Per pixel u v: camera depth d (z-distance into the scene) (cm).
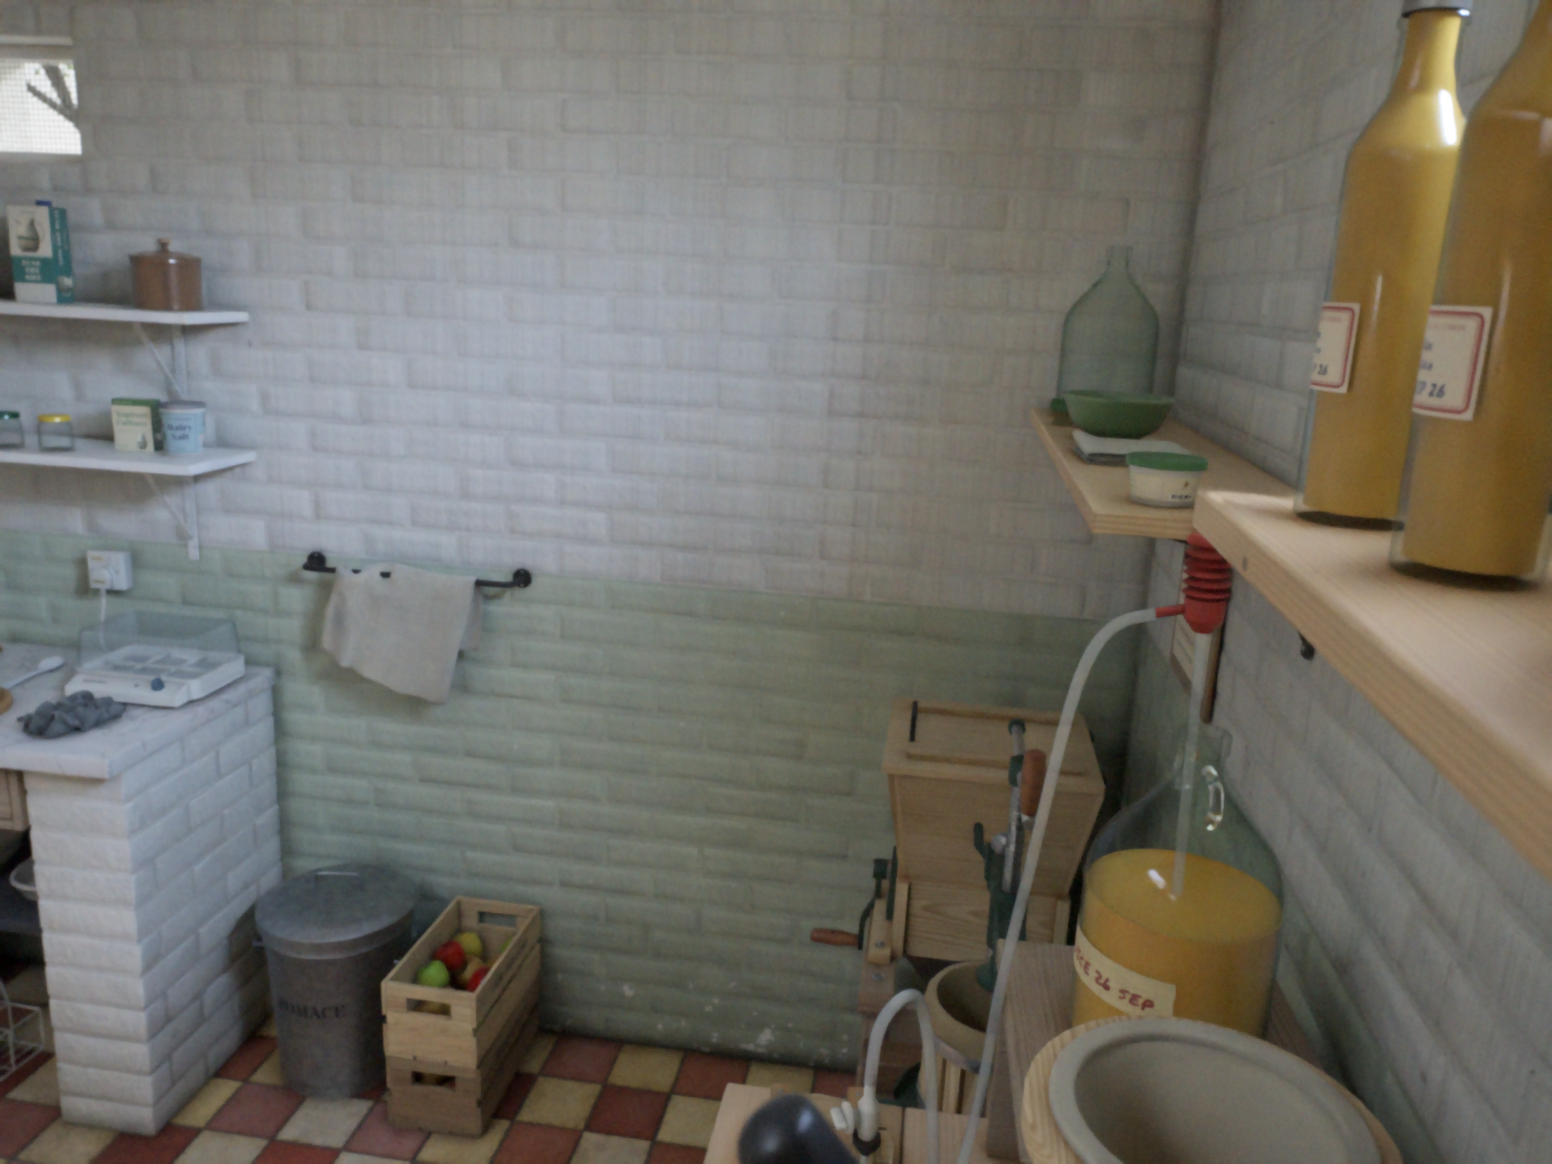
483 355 249.4
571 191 238.9
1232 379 183.5
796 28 225.7
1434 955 96.5
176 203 251.5
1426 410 50.1
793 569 250.3
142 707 244.7
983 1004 176.5
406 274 247.9
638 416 247.5
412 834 278.5
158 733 232.8
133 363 261.4
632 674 261.1
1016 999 114.6
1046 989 116.5
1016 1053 106.5
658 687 261.1
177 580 272.4
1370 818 112.6
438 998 241.9
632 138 235.1
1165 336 228.7
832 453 243.6
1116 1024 79.9
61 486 271.0
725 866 268.5
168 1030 245.7
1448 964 93.9
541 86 235.1
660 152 234.7
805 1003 273.6
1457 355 48.5
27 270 245.8
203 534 268.5
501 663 265.1
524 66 234.7
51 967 238.4
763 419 243.8
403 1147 245.3
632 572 255.6
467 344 249.3
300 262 250.7
